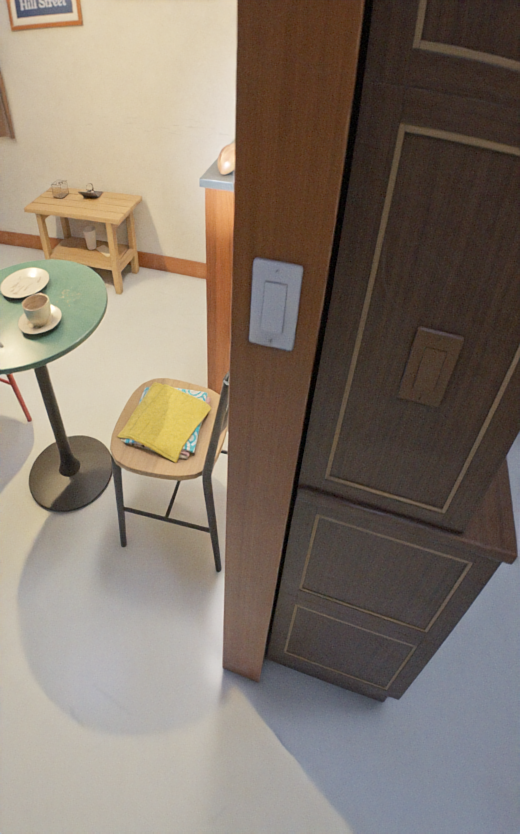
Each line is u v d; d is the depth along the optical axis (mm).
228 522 1005
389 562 991
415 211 558
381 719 1417
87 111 2650
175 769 1350
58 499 1954
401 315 650
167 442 1495
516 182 491
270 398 748
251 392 755
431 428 746
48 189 2983
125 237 3112
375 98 495
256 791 1308
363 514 908
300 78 461
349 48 428
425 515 863
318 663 1404
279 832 1240
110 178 2879
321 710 1443
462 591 956
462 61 438
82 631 1622
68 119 2720
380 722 1411
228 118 2414
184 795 1306
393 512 889
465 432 725
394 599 1066
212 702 1469
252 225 584
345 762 1346
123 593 1709
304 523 1009
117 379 2466
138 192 2874
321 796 1292
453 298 606
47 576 1758
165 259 3099
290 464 825
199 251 2979
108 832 1247
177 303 2910
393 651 1209
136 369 2514
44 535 1872
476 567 896
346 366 731
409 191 546
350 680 1392
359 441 819
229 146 1704
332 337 709
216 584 1723
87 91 2572
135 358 2574
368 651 1255
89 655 1569
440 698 1444
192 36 2213
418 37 442
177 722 1434
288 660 1494
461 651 1535
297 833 1236
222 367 2254
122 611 1666
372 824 1238
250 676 1492
